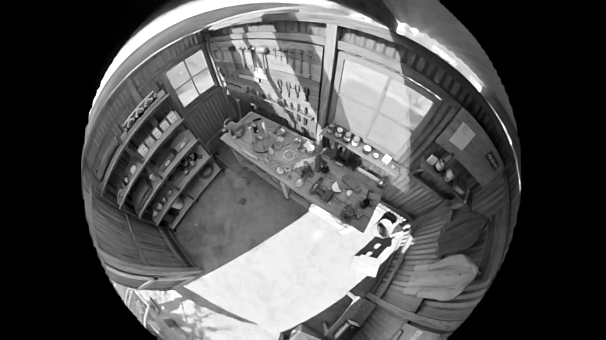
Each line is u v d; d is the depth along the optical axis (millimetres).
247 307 1661
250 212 2395
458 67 6165
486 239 417
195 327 1242
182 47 1157
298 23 873
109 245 384
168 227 1970
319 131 1753
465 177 913
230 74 1794
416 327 499
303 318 1604
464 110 554
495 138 422
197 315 1422
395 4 191
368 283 1837
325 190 1600
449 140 804
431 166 1010
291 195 2315
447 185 925
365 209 1533
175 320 1172
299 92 1450
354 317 1296
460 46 147
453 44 202
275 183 2407
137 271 625
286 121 2154
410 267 1398
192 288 1695
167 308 1288
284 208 2432
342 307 1675
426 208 1607
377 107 1112
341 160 1796
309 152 1817
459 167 922
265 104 1945
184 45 1158
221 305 1626
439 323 292
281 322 1561
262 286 1852
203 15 350
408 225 2036
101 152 619
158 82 1124
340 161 1780
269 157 1836
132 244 887
